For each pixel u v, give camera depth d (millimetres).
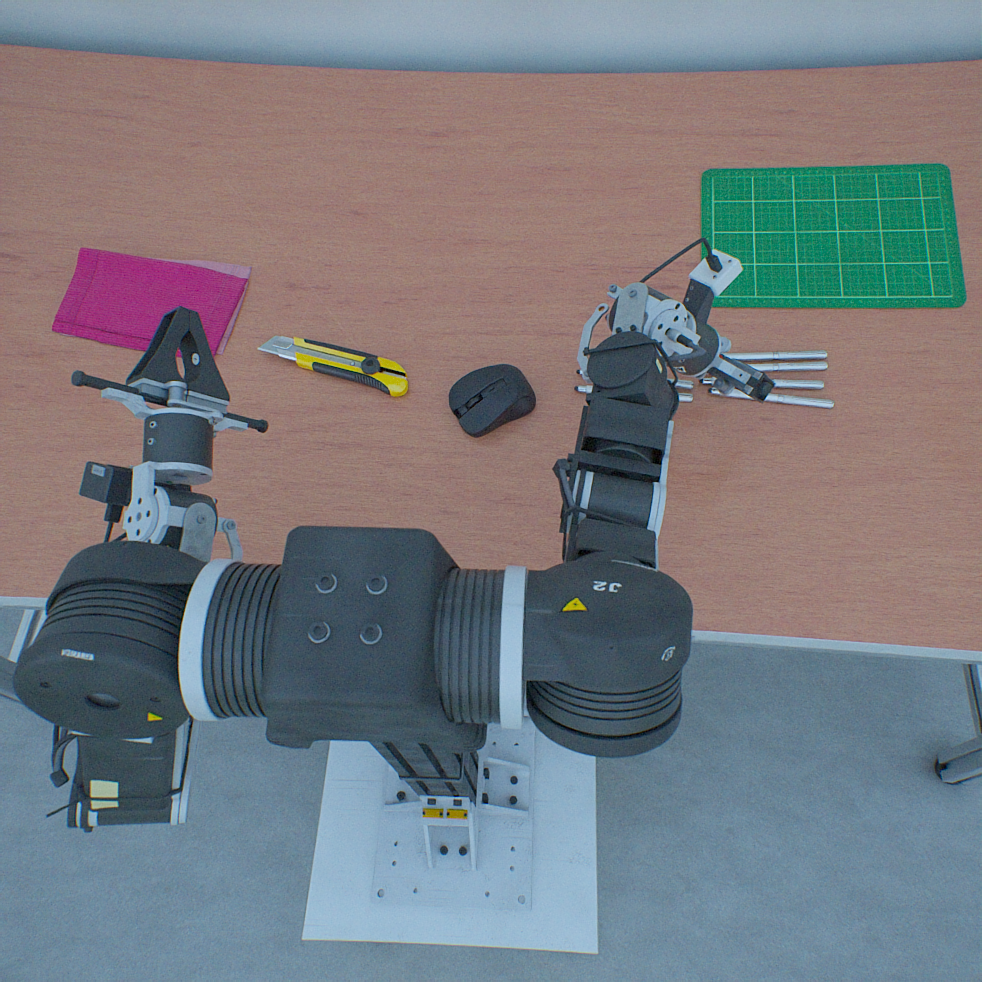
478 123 1289
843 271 1149
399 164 1263
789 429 1060
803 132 1252
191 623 548
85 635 541
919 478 1026
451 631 543
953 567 981
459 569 590
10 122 1313
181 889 1628
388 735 587
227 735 1736
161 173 1269
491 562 1003
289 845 1648
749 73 1302
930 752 1675
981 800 1640
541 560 1002
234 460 1073
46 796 1708
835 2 1251
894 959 1544
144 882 1637
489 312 1152
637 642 521
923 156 1222
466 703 548
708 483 1034
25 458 1085
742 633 957
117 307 1162
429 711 530
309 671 515
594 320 881
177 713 575
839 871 1598
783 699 1722
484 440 1071
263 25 1336
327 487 1053
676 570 990
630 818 1642
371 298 1168
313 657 518
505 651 535
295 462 1069
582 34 1304
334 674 514
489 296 1162
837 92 1277
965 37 1292
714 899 1584
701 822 1635
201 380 833
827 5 1255
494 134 1279
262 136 1293
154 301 1165
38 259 1211
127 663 538
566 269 1175
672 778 1668
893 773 1662
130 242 1220
